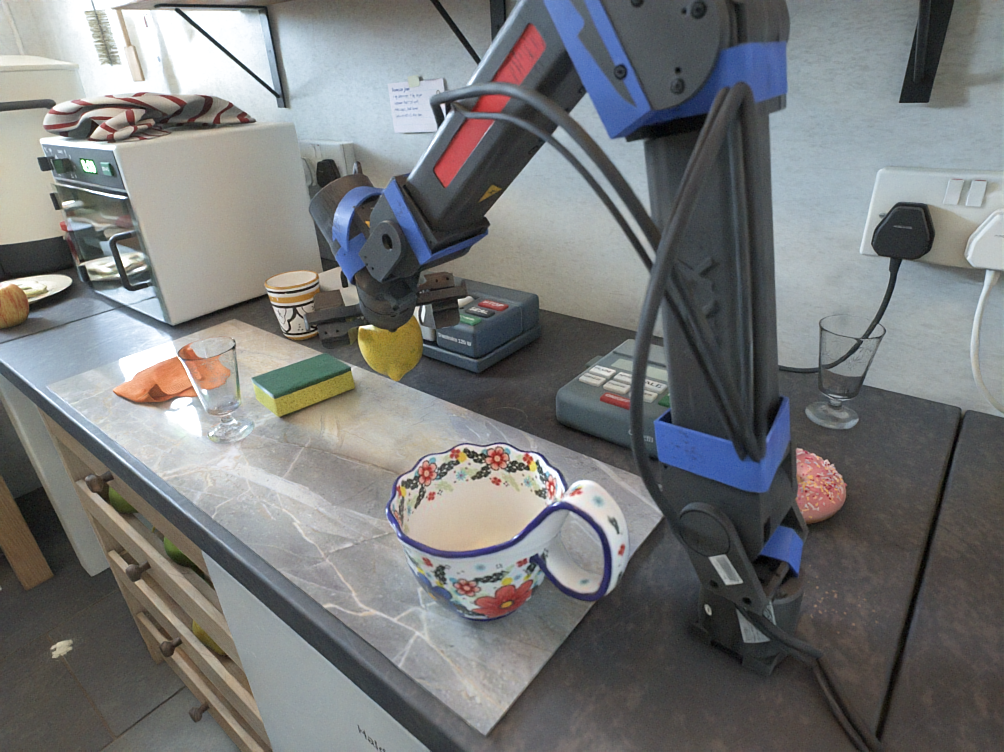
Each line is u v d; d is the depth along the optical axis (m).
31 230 1.280
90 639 1.549
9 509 1.627
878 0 0.568
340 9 1.011
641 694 0.380
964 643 0.399
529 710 0.375
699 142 0.261
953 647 0.397
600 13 0.281
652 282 0.264
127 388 0.772
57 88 1.263
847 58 0.600
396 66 0.979
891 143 0.605
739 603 0.359
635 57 0.278
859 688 0.376
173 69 1.421
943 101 0.568
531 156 0.409
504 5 0.808
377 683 0.408
